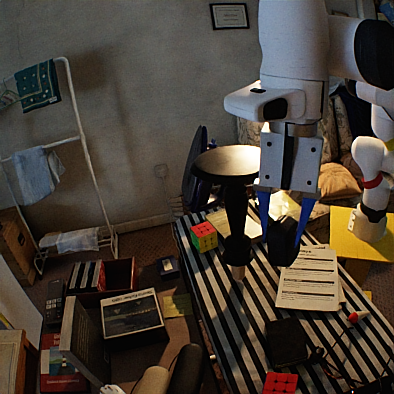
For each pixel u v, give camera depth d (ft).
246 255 1.948
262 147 1.110
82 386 1.527
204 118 6.399
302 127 0.986
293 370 1.402
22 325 3.319
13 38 4.279
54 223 6.798
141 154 6.491
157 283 2.493
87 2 4.401
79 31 4.719
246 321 1.813
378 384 0.954
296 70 0.851
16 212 5.779
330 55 0.928
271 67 0.905
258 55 5.862
